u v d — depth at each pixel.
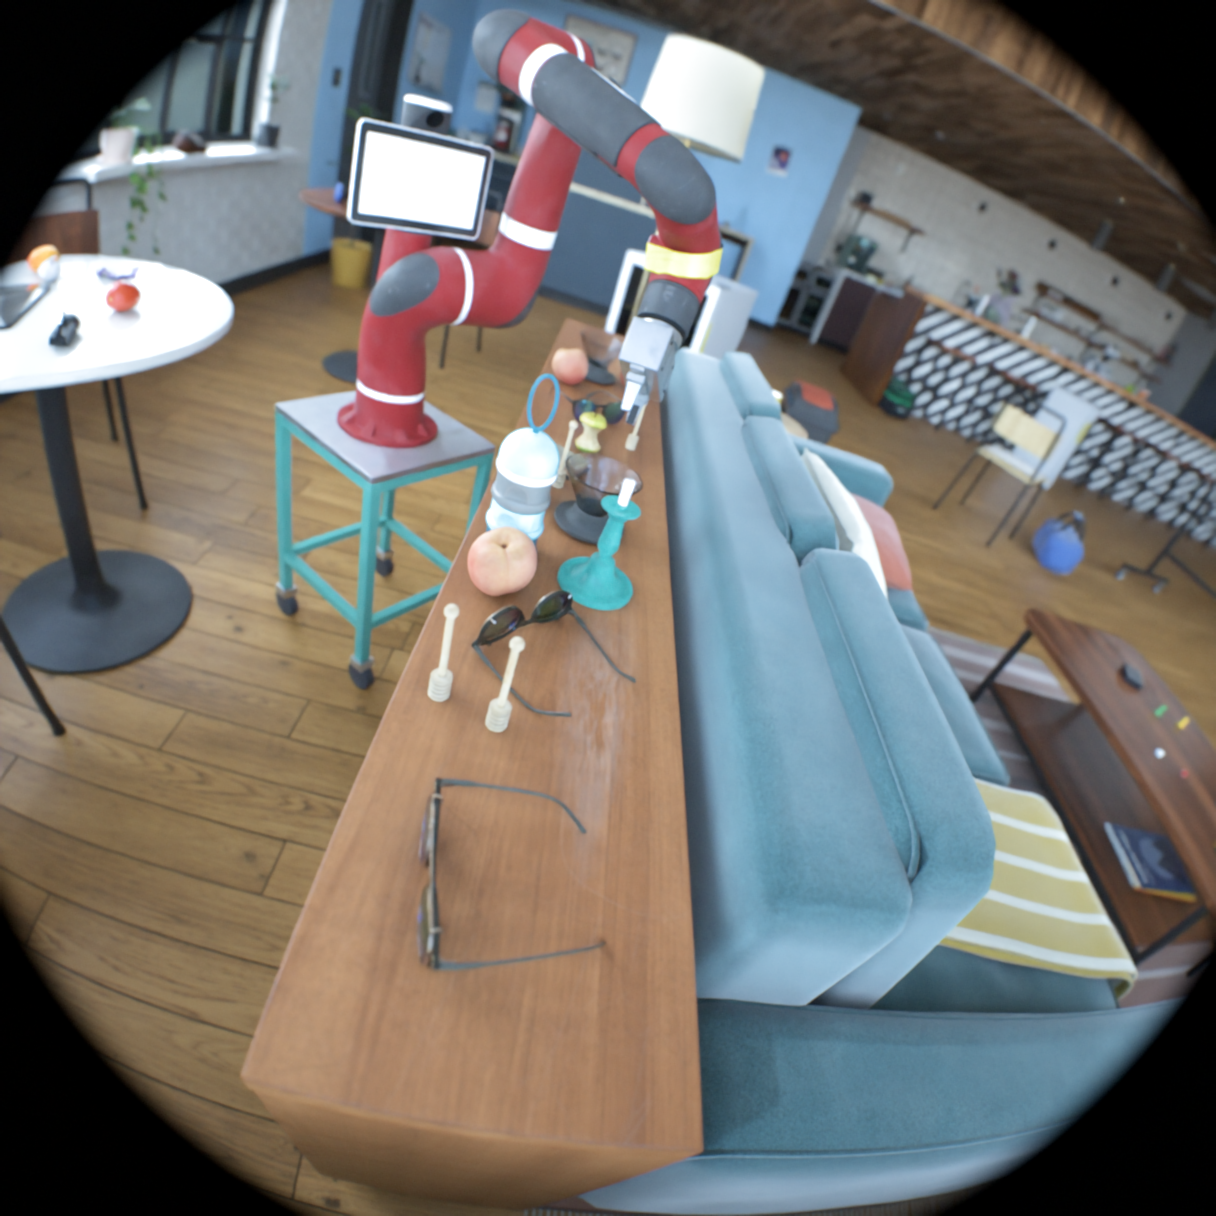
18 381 0.728
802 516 0.909
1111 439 5.707
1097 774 1.761
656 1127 0.347
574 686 0.633
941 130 5.265
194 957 0.886
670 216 0.748
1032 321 5.457
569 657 0.665
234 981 0.882
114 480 1.710
